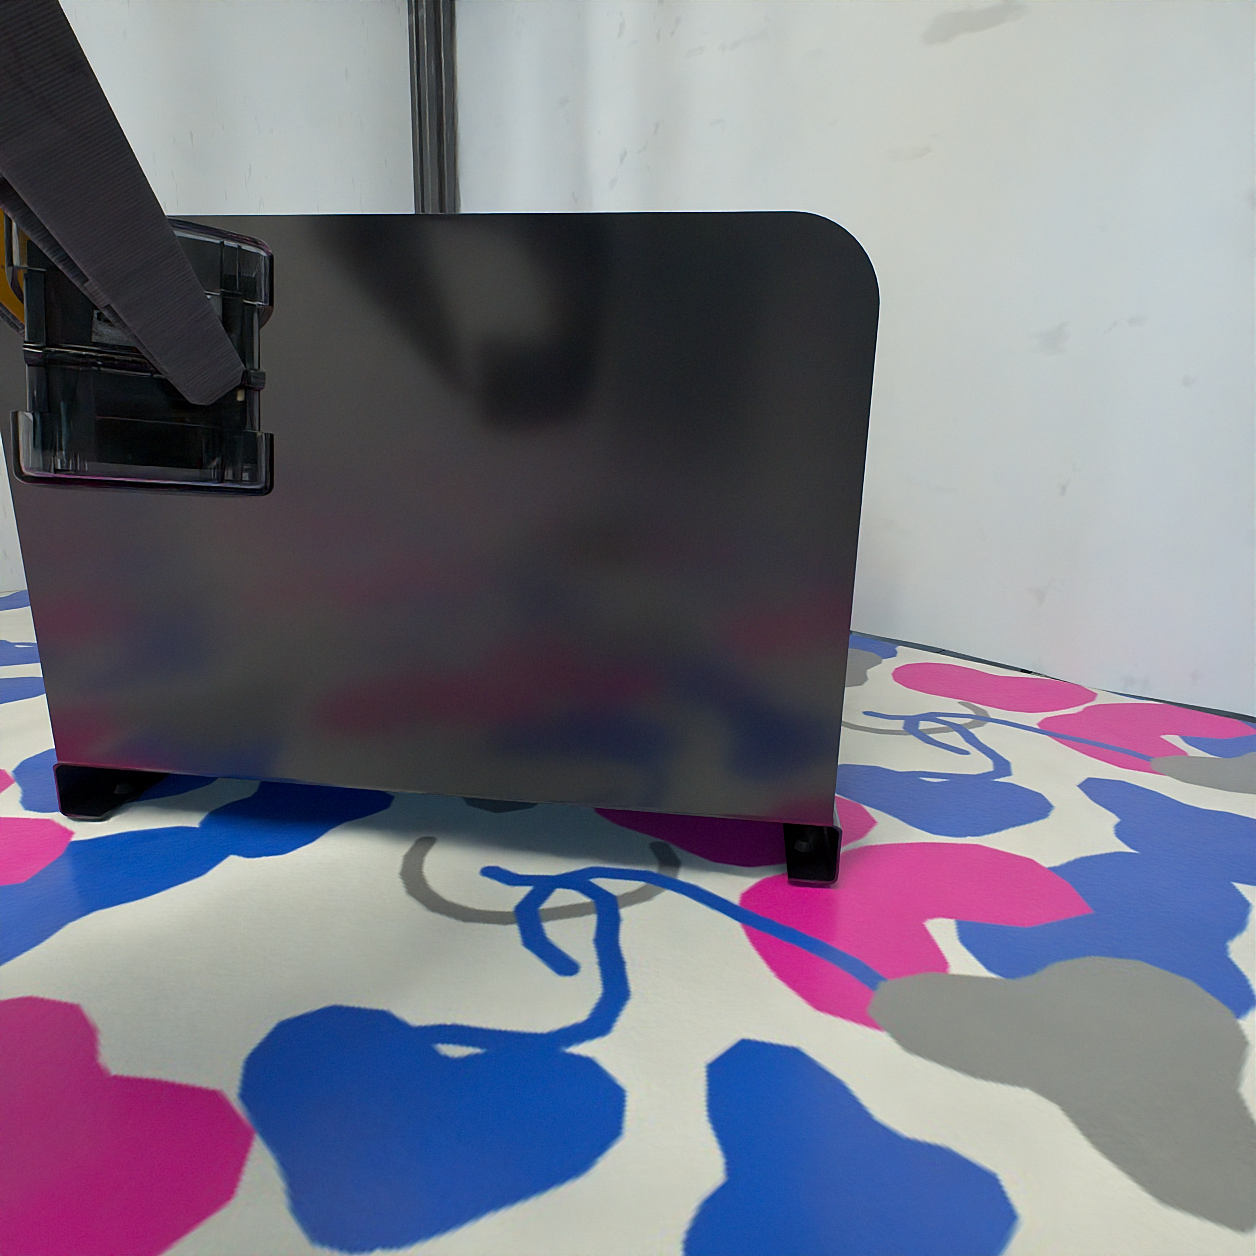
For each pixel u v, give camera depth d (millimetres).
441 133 849
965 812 343
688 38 650
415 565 274
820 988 236
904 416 578
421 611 278
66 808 321
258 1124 187
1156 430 467
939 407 562
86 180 94
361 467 268
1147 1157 184
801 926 264
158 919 261
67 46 88
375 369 259
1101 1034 221
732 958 248
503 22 792
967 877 295
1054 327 501
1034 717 455
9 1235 161
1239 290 435
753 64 619
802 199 600
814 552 256
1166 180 446
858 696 482
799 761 274
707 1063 208
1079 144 478
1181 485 465
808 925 265
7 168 89
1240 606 459
